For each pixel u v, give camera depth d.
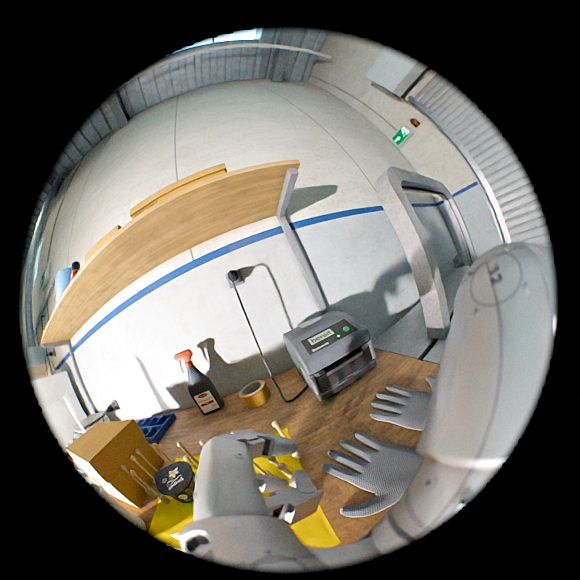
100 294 0.390
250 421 0.370
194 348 0.586
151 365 0.530
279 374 0.631
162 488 0.077
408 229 0.390
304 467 0.177
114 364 0.466
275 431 0.303
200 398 0.457
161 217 0.340
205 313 0.607
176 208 0.348
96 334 0.443
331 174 0.789
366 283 0.767
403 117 0.665
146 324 0.541
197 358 0.585
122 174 0.490
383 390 0.286
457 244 1.072
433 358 0.343
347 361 0.364
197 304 0.603
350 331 0.392
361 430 0.214
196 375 0.474
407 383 0.259
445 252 1.026
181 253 0.598
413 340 0.501
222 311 0.623
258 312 0.652
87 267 0.230
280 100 0.813
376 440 0.172
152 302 0.556
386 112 0.778
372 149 0.942
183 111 0.594
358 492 0.093
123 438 0.132
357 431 0.216
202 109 0.638
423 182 0.441
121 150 0.447
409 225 0.380
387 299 0.791
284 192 0.502
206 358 0.594
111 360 0.462
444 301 0.381
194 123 0.623
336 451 0.188
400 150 1.082
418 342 0.468
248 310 0.644
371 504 0.062
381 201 0.435
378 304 0.775
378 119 0.959
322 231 0.736
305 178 0.747
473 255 0.570
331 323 0.442
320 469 0.163
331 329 0.419
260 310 0.654
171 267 0.585
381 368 0.367
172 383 0.547
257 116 0.734
